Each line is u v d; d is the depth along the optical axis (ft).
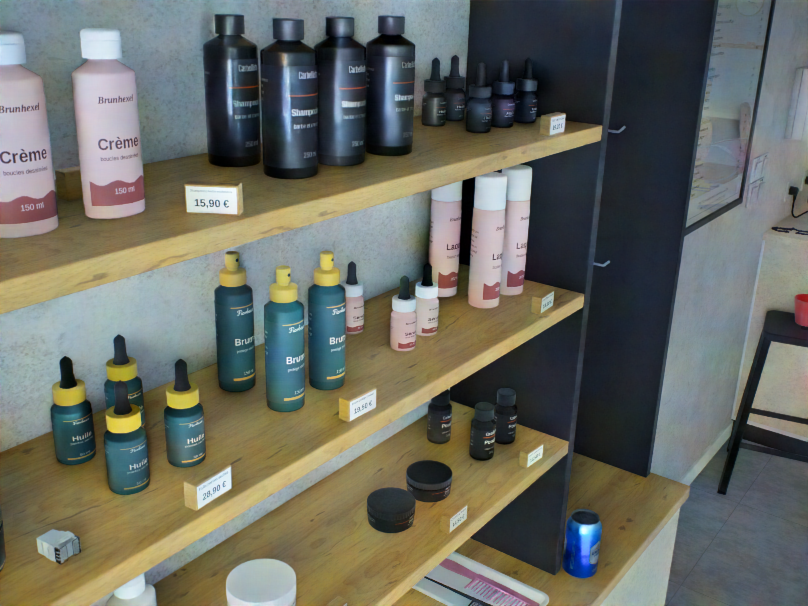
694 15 5.526
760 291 11.553
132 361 3.180
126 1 3.097
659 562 6.469
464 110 4.514
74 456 3.010
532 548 5.544
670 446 10.111
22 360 3.092
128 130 2.522
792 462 11.715
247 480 2.971
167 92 3.327
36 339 3.118
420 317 4.172
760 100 9.817
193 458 3.026
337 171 3.278
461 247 5.254
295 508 4.435
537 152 4.015
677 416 10.058
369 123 3.558
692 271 9.238
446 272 4.668
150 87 3.261
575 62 4.521
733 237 10.224
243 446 3.182
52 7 2.882
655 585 6.530
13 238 2.359
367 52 3.484
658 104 5.810
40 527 2.688
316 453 3.179
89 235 2.407
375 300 4.645
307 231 4.157
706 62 5.570
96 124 2.462
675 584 9.263
